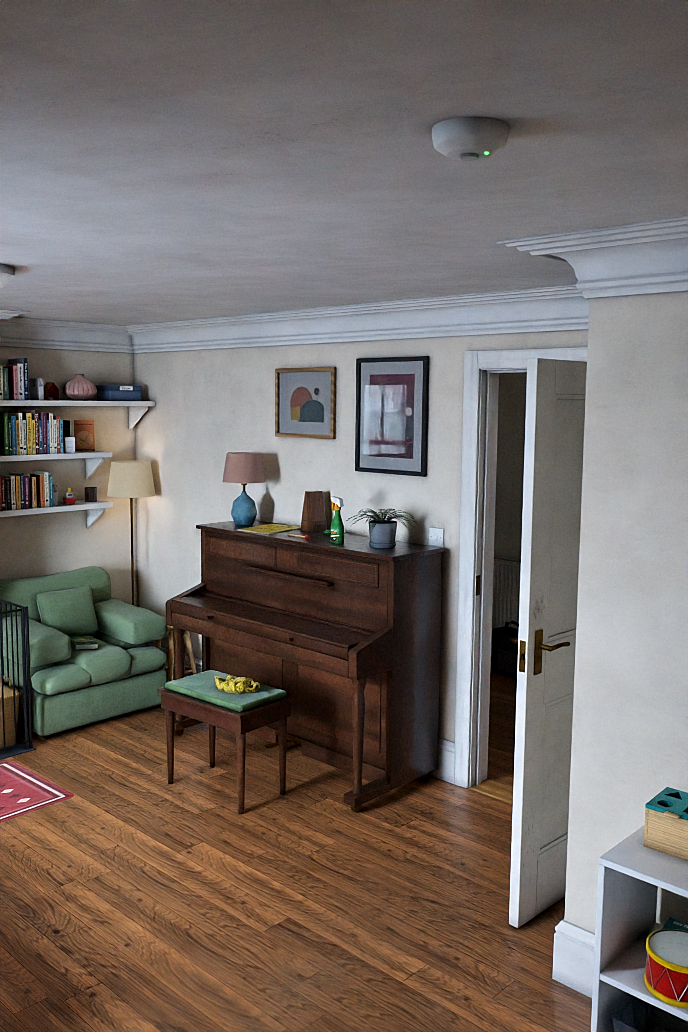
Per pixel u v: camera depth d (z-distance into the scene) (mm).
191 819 4046
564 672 3278
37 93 1418
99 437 5969
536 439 3025
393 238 2645
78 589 5492
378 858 3716
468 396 4220
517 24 1142
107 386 5775
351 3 1087
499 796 4306
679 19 1121
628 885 2517
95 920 3251
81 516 5923
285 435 5098
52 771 4552
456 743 4421
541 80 1340
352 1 1082
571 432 3184
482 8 1097
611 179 1925
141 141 1677
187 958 3035
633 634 2686
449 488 4362
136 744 4922
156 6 1100
